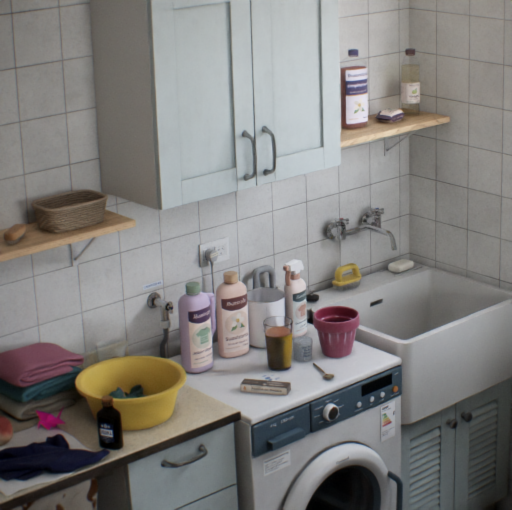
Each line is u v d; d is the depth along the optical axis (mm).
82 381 3383
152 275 3850
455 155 4389
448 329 4003
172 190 3459
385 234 4256
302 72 3717
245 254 4099
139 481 3276
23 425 3349
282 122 3702
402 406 3962
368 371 3759
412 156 4542
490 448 4392
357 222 4435
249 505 3556
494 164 4267
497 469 4444
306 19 3685
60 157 3534
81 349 3717
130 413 3289
